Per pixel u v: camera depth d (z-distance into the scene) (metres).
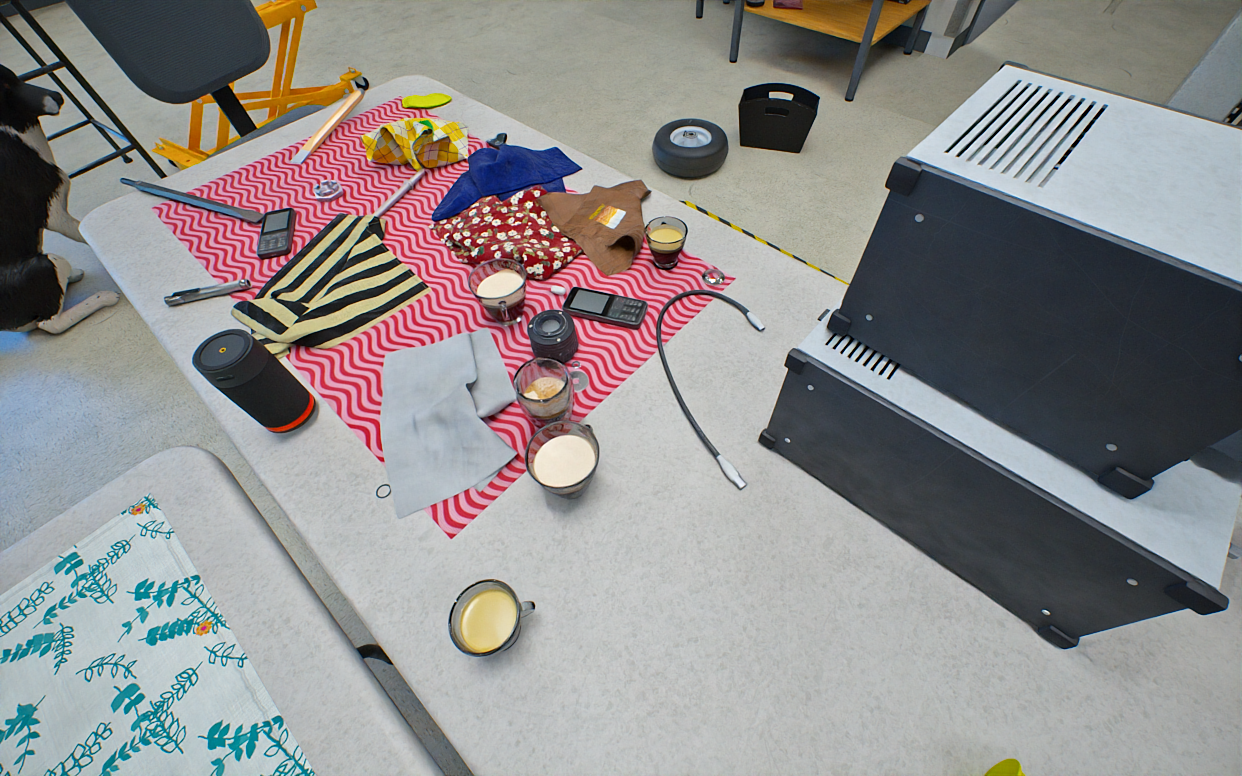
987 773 0.437
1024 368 0.387
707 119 2.506
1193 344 0.305
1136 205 0.320
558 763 0.453
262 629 0.525
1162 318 0.308
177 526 0.593
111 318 1.835
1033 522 0.419
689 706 0.474
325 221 0.919
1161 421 0.343
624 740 0.461
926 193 0.359
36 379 1.682
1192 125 0.371
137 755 0.465
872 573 0.538
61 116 2.736
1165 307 0.303
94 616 0.537
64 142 2.575
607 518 0.582
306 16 3.452
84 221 0.944
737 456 0.622
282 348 0.733
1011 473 0.410
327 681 0.496
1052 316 0.350
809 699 0.475
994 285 0.365
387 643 0.514
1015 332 0.375
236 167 1.034
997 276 0.360
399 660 0.505
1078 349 0.352
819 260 1.894
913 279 0.406
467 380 0.687
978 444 0.426
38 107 1.568
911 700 0.472
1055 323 0.352
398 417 0.668
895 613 0.515
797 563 0.546
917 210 0.371
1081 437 0.389
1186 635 0.495
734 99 2.612
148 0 1.358
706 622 0.516
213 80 1.523
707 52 2.937
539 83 2.782
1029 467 0.412
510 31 3.199
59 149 2.536
